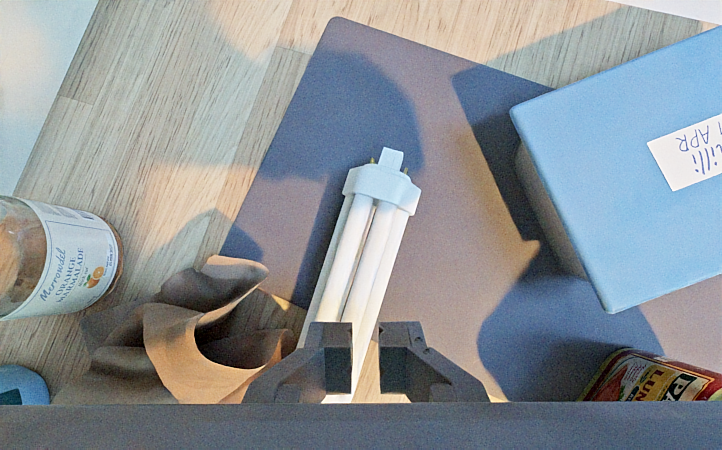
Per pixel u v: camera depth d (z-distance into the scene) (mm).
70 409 72
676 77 186
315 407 72
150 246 257
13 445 64
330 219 247
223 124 266
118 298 254
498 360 226
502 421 68
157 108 272
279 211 251
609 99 188
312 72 264
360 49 264
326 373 109
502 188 241
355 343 210
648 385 178
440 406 72
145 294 253
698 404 73
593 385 212
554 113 189
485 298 232
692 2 311
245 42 274
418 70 258
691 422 67
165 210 260
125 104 275
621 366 203
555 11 257
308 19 272
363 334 210
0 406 74
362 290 200
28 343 255
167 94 273
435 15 264
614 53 249
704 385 154
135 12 286
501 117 248
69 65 285
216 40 276
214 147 264
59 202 268
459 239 238
